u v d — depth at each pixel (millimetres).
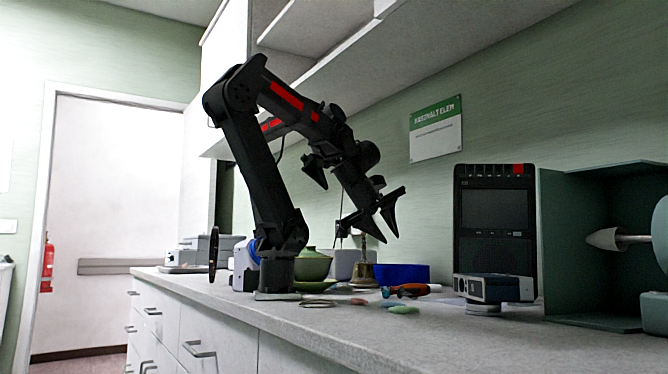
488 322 572
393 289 875
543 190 624
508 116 1044
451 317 610
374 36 1059
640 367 365
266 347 659
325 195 1809
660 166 589
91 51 3400
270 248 864
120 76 3476
